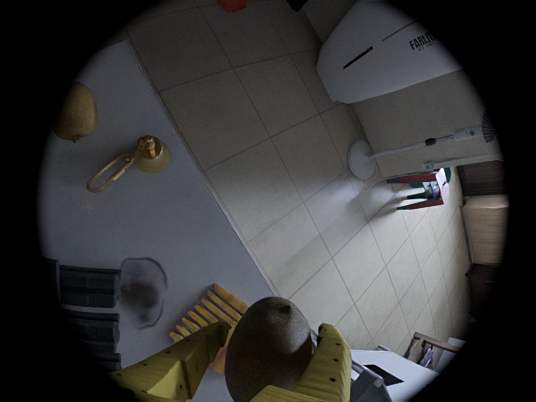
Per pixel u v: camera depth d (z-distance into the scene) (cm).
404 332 195.6
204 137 111.3
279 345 7.2
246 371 7.0
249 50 124.8
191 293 22.8
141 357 19.9
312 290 141.3
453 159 127.1
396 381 147.2
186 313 22.5
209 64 113.0
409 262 198.5
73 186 17.9
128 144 20.3
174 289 22.0
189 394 6.3
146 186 21.1
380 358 138.3
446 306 246.3
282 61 136.0
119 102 19.9
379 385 41.7
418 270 207.2
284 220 132.7
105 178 19.3
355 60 124.8
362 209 166.5
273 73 132.4
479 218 245.6
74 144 17.9
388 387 91.6
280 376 6.8
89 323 15.8
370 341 169.7
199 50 110.3
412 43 94.0
